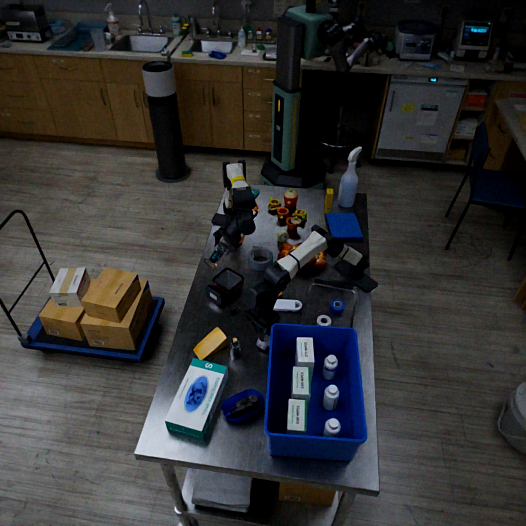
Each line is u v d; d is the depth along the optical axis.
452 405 2.497
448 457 2.292
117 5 4.153
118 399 2.527
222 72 3.804
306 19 2.979
